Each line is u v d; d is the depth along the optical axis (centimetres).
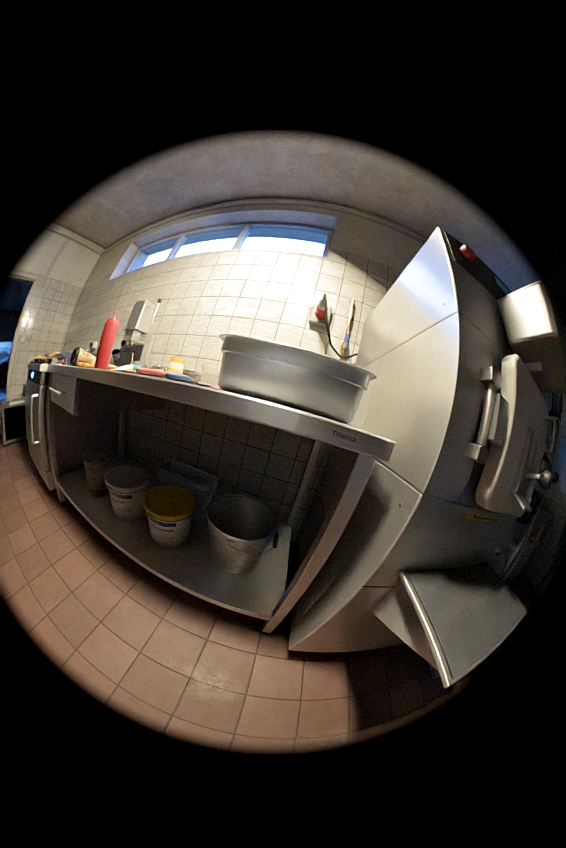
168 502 64.5
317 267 79.6
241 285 88.3
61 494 59.2
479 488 17.5
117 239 76.6
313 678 27.5
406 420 31.2
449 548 22.2
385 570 24.7
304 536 86.4
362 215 57.4
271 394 36.6
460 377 17.3
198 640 38.0
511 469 12.9
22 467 50.1
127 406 70.4
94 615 24.0
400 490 27.6
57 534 42.3
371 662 31.2
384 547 25.6
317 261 78.4
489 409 14.9
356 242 69.6
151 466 120.3
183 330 98.4
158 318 98.6
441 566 23.1
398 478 29.4
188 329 97.9
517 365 9.5
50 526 42.0
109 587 40.6
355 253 72.8
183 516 60.8
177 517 58.6
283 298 87.4
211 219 78.8
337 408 35.9
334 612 29.0
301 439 101.9
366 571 27.1
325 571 45.1
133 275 92.4
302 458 103.6
